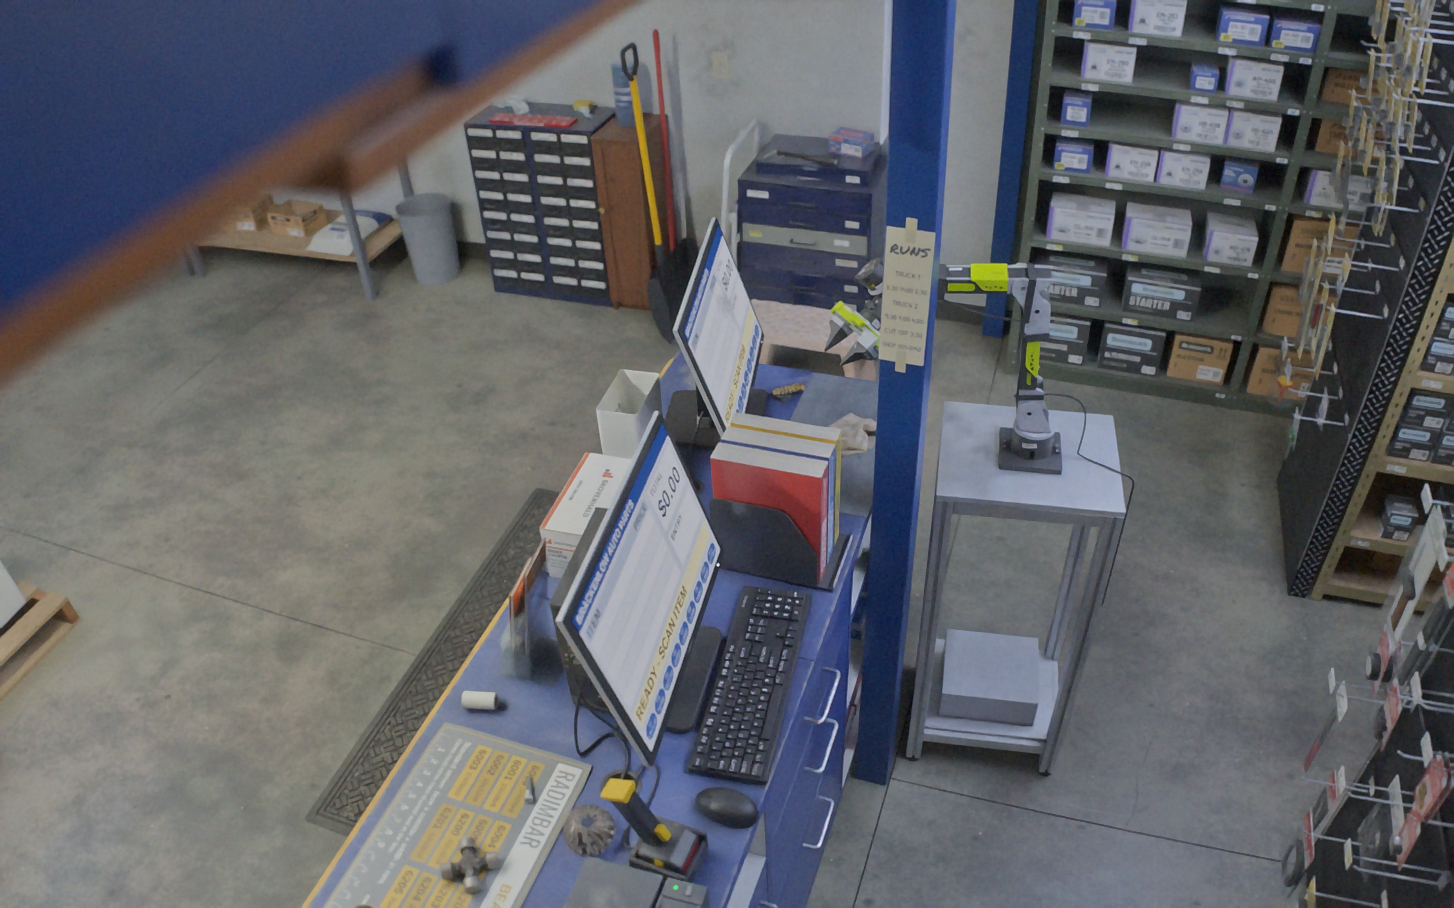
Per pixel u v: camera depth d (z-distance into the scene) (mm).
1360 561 3288
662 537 1791
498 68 425
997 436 2431
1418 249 2506
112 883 2641
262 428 4311
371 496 3925
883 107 1646
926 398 2081
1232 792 2734
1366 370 2839
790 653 1909
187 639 3366
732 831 1645
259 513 3872
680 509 1872
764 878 1843
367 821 1677
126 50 239
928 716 2839
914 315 1912
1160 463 3868
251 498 3945
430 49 359
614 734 1801
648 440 1792
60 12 219
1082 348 4209
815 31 4116
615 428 2232
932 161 1721
